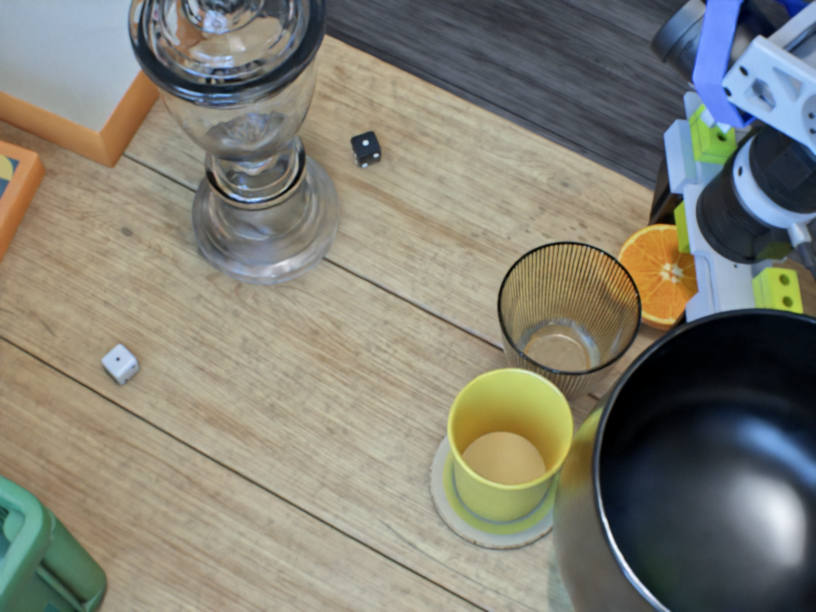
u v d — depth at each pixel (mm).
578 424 908
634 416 812
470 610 861
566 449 794
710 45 738
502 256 955
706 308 836
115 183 979
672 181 896
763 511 817
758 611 792
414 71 1883
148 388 919
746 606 795
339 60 1018
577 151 1834
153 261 955
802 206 771
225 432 907
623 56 1892
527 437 884
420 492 891
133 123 984
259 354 928
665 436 823
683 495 822
